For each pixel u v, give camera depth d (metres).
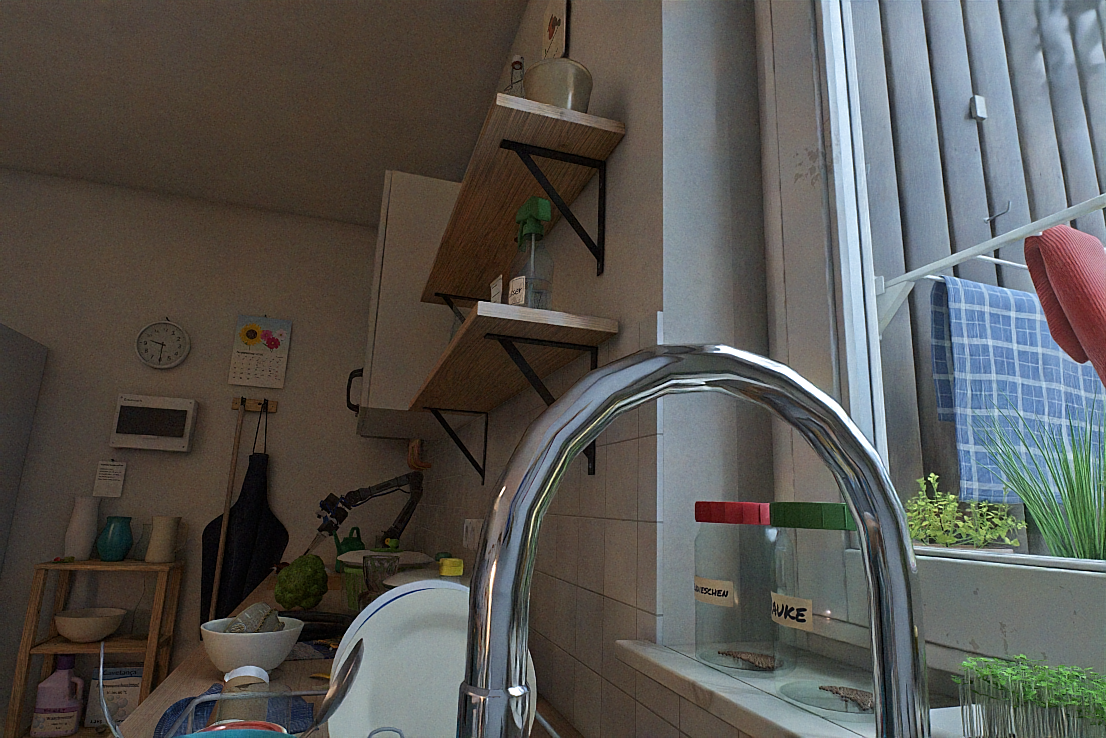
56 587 2.514
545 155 0.981
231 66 2.041
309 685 1.005
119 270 2.813
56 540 2.545
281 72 2.063
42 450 2.590
